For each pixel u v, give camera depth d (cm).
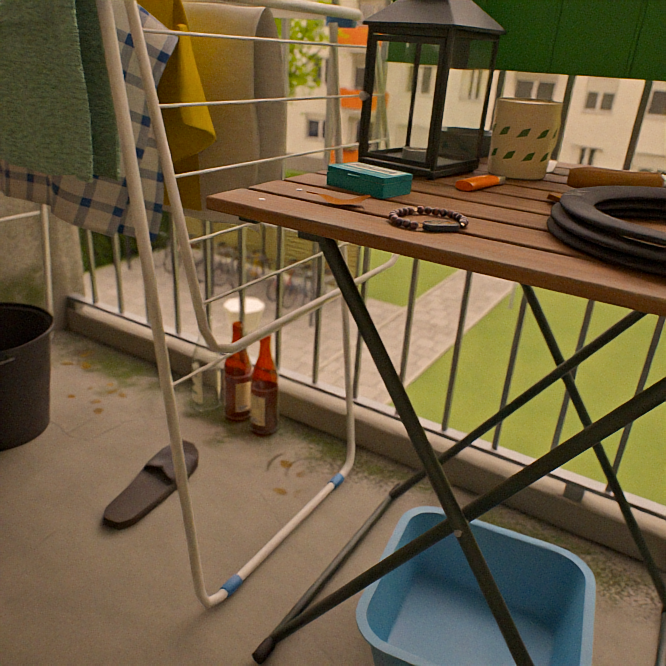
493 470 130.4
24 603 101.8
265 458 140.8
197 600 104.2
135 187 75.3
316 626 101.0
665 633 101.9
